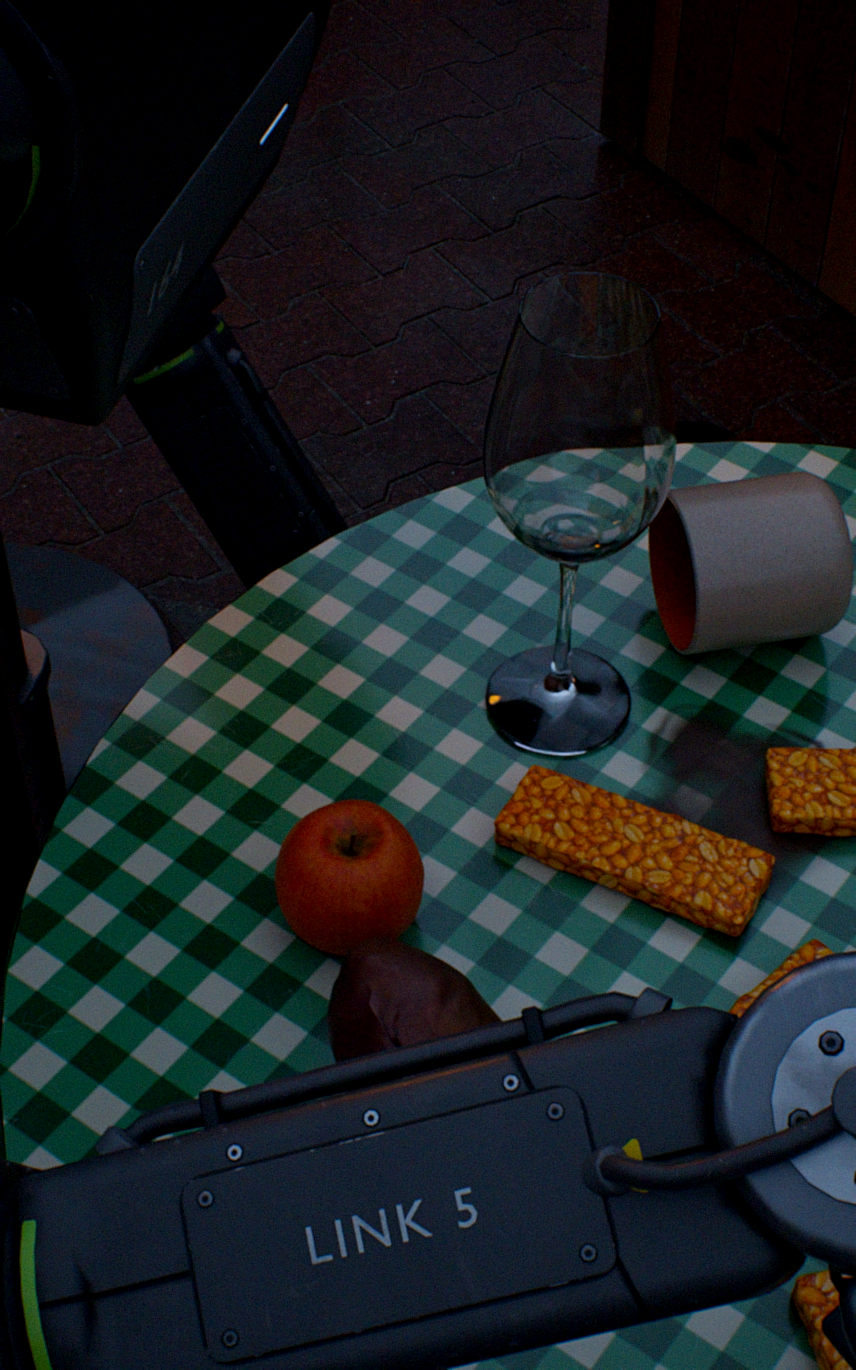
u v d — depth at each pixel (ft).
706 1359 2.470
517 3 11.692
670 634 3.308
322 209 10.246
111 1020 2.800
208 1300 1.487
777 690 3.237
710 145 9.985
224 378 3.869
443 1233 1.461
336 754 3.138
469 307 9.688
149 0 2.306
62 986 2.838
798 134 9.387
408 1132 1.486
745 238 10.096
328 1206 1.485
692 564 3.108
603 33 11.466
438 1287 1.451
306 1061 2.757
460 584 3.399
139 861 2.991
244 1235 1.493
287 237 10.074
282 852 2.815
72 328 2.397
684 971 2.863
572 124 10.809
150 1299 1.500
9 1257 1.520
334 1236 1.478
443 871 2.982
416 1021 2.572
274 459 3.934
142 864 2.987
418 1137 1.484
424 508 3.529
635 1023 1.477
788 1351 2.478
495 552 3.454
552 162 10.555
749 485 3.188
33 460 8.902
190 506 8.705
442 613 3.352
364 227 10.137
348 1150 1.493
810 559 3.128
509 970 2.862
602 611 3.357
